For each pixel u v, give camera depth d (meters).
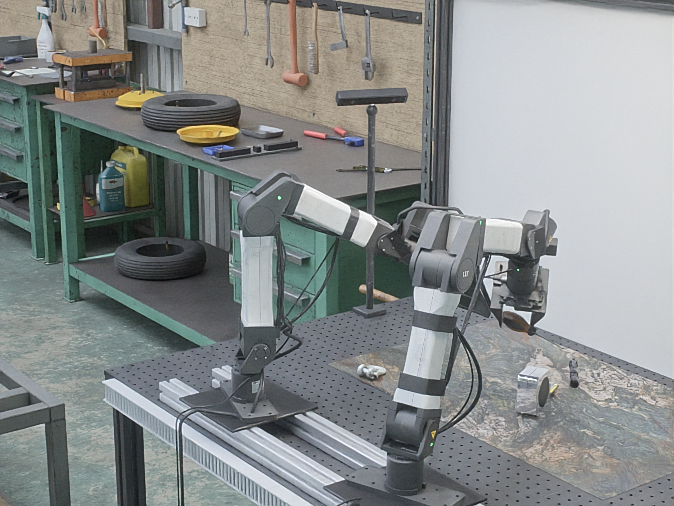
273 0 5.287
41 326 5.481
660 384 2.823
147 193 6.282
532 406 2.647
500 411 2.683
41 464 4.230
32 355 5.160
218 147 4.734
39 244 6.379
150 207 6.265
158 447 4.357
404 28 4.674
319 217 2.512
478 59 3.179
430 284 2.212
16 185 7.207
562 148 3.005
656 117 2.773
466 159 3.273
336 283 4.207
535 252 2.411
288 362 2.943
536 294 2.524
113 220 6.111
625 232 2.895
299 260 4.227
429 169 4.098
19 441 4.396
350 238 2.533
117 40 6.412
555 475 2.404
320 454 2.488
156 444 4.380
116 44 6.427
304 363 2.938
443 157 3.309
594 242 2.974
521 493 2.337
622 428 2.604
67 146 5.612
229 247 6.125
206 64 5.787
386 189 4.195
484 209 3.250
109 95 6.042
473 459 2.469
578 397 2.754
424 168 4.116
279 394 2.646
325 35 5.054
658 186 2.799
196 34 5.812
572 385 2.812
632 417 2.655
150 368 2.905
